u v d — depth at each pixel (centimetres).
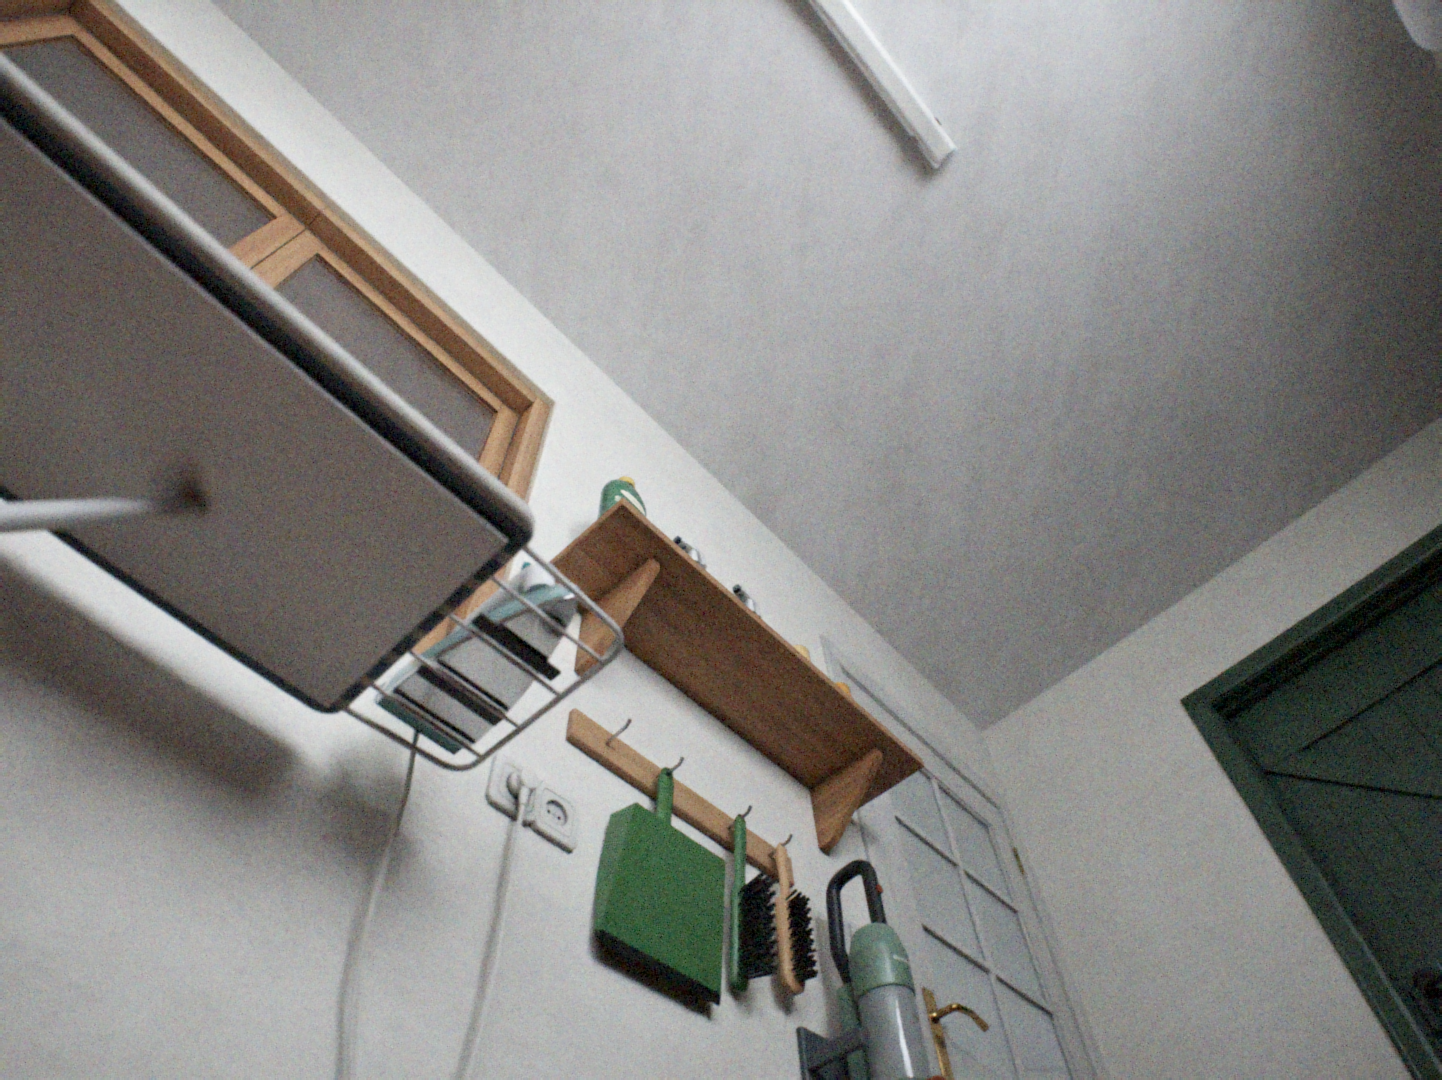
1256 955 217.3
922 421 262.8
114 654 84.4
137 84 160.1
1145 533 290.3
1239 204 234.2
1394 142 226.9
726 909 140.3
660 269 233.8
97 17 155.4
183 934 73.5
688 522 229.7
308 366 73.4
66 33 150.3
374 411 76.0
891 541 284.4
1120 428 268.8
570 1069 97.3
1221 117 221.7
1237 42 211.9
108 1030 63.9
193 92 165.2
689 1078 110.6
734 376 251.2
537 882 112.1
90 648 82.6
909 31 207.2
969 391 258.8
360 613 85.8
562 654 148.7
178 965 71.5
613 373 248.1
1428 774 221.3
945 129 219.9
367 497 79.2
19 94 60.2
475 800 112.6
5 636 76.1
